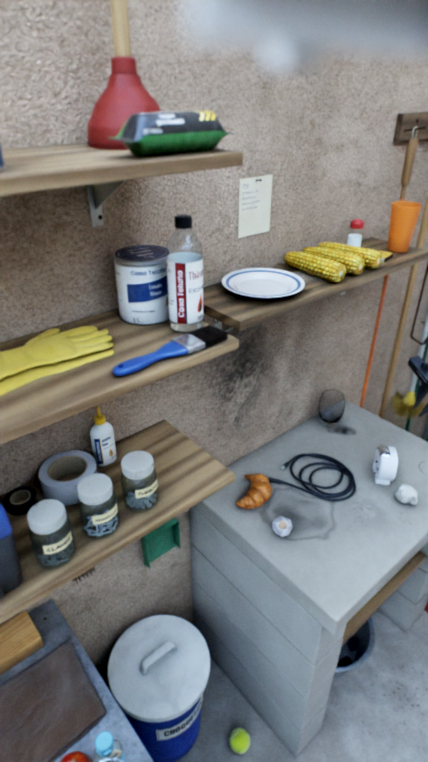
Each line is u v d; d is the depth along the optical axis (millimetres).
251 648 1450
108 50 790
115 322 940
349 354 1716
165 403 1211
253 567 1270
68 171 562
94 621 1385
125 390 753
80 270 915
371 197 1422
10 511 952
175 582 1581
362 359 1795
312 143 1176
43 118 768
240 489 1407
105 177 593
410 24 161
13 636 1102
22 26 701
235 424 1441
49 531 808
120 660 1373
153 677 1328
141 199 938
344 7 140
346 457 1528
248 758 1486
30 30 709
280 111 1072
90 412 1069
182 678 1327
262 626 1346
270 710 1498
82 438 1084
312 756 1491
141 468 913
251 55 967
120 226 932
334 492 1397
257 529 1281
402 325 1761
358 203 1393
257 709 1574
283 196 1185
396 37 159
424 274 1842
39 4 704
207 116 681
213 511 1339
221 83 949
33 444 1006
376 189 1422
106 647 1476
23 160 631
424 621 1865
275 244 1236
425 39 169
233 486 1417
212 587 1518
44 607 1204
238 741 1470
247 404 1439
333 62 1114
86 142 827
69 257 891
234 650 1554
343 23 142
